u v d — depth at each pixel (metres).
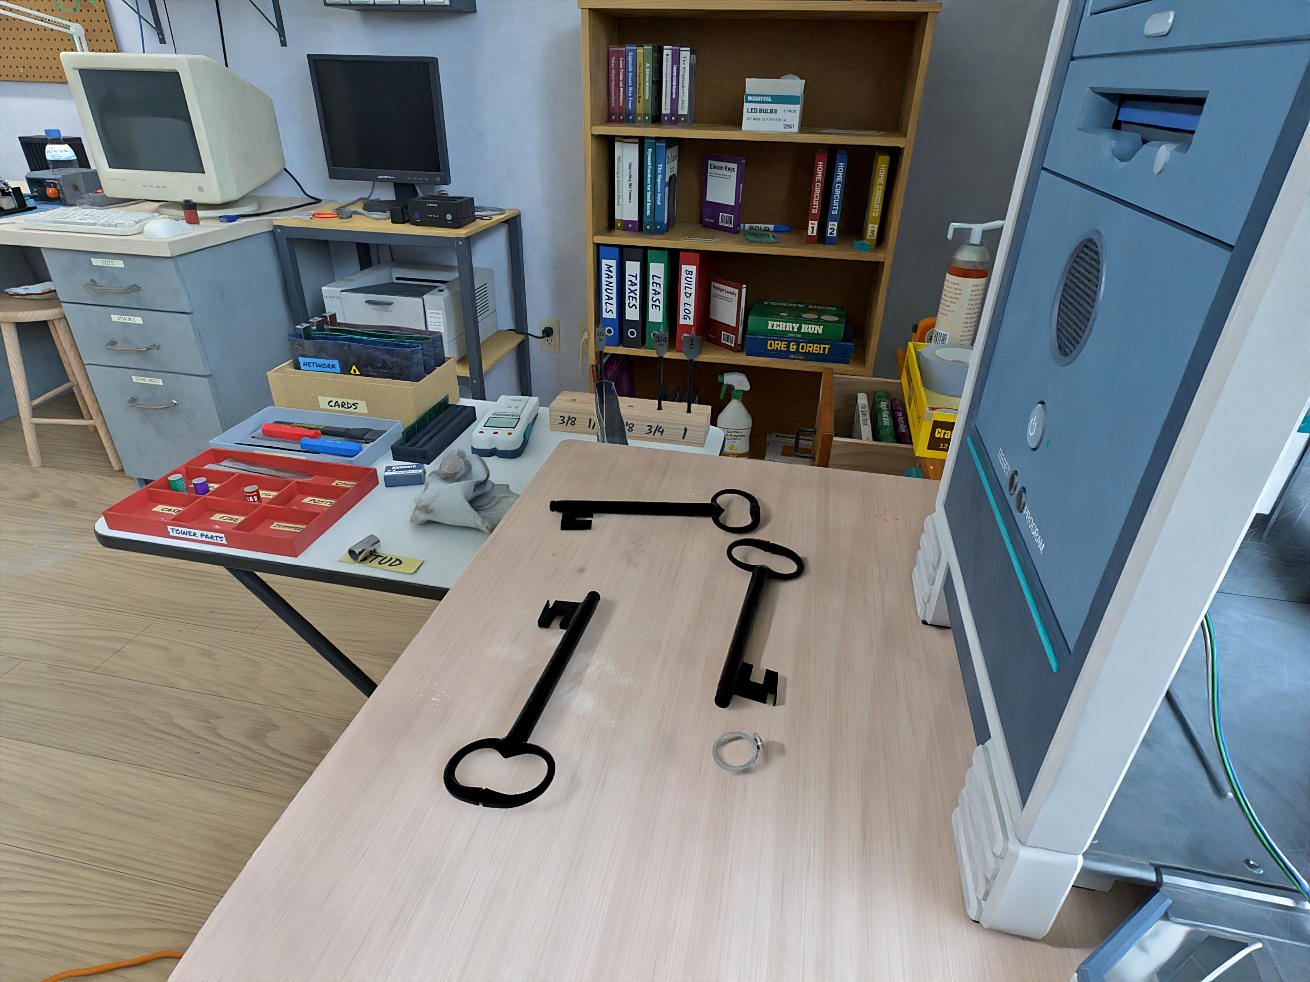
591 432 1.043
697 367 2.359
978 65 1.844
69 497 2.142
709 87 1.970
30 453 2.267
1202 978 0.238
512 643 0.401
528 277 2.352
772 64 1.915
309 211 2.099
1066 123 0.296
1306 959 0.244
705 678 0.381
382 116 2.051
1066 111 0.298
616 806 0.313
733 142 2.023
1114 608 0.194
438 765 0.329
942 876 0.289
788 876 0.287
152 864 1.169
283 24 2.135
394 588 0.744
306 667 1.559
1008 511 0.307
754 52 1.911
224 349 1.959
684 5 1.648
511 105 2.114
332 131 2.100
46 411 2.660
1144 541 0.184
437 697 0.365
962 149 1.938
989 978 0.256
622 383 2.284
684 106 1.900
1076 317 0.262
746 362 2.033
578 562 0.468
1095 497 0.225
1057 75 0.310
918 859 0.295
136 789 1.289
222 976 0.251
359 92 2.032
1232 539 0.177
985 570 0.326
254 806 1.265
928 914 0.276
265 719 1.433
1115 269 0.231
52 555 1.890
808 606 0.434
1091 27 0.280
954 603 0.372
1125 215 0.229
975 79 1.859
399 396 1.005
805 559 0.477
